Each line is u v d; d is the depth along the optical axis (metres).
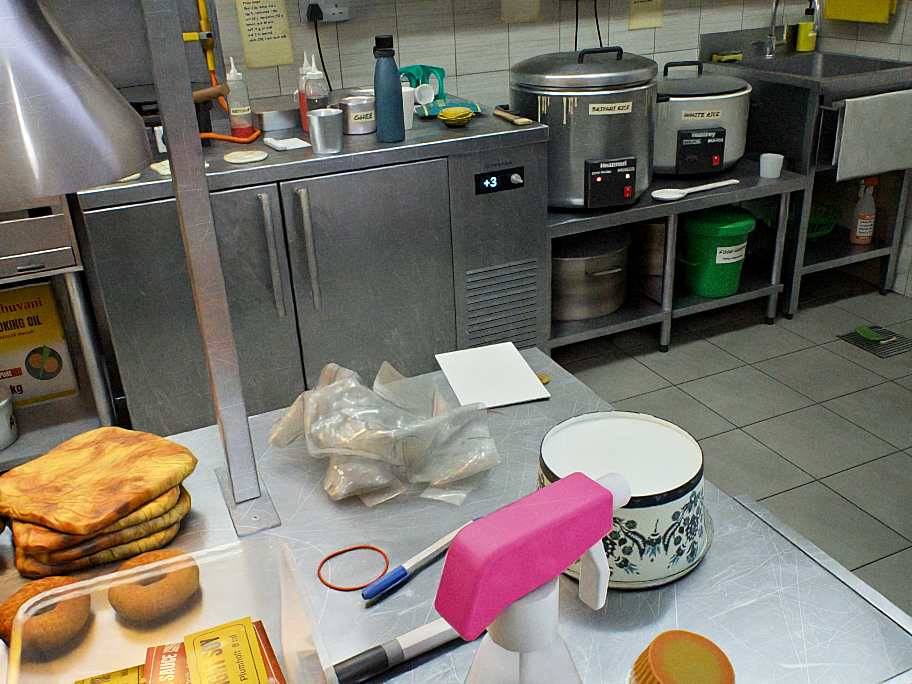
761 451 2.393
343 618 0.674
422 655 0.635
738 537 0.740
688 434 0.738
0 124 0.568
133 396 2.151
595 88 2.454
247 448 0.796
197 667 0.555
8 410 2.189
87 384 2.501
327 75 2.692
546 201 2.439
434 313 2.418
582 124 2.485
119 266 2.020
